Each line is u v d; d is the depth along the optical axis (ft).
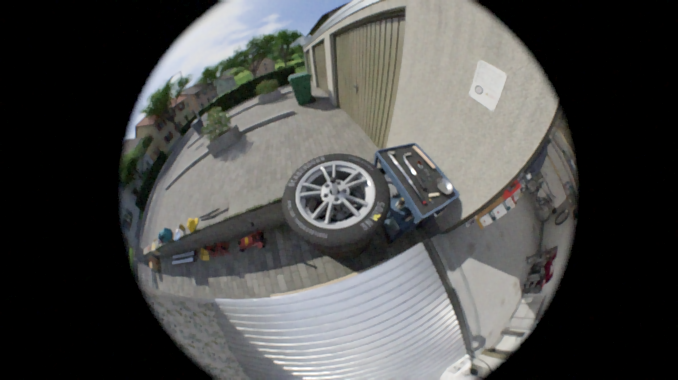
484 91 1.140
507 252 3.458
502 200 3.252
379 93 5.179
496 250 3.766
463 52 0.931
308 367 0.719
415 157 3.480
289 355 0.822
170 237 2.260
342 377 0.597
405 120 4.002
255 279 3.795
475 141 1.947
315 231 1.980
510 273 2.659
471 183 2.402
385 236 4.877
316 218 2.205
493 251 3.792
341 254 2.627
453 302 3.043
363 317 1.319
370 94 5.889
